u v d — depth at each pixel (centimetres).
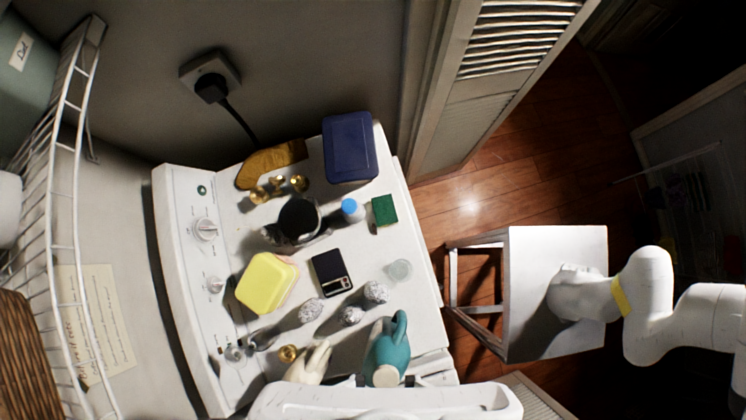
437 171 153.7
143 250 62.3
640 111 172.2
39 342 14.4
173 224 59.2
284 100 72.7
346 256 73.6
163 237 58.0
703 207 92.3
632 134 165.7
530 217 164.2
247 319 72.1
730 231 87.5
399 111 95.0
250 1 37.5
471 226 164.7
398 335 51.1
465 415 13.9
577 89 175.1
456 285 147.2
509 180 167.5
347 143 66.4
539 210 164.5
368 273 72.9
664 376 141.8
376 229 73.5
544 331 70.7
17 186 16.5
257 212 75.7
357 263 73.3
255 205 76.0
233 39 44.9
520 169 168.2
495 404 16.1
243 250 74.5
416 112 89.7
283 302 70.5
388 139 124.0
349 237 74.1
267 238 66.7
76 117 38.8
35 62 14.5
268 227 66.6
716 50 160.8
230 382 58.4
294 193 76.0
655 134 142.1
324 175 76.4
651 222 160.2
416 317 71.1
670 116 121.1
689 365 121.1
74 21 20.0
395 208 72.4
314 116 86.6
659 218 157.6
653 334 32.3
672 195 113.6
